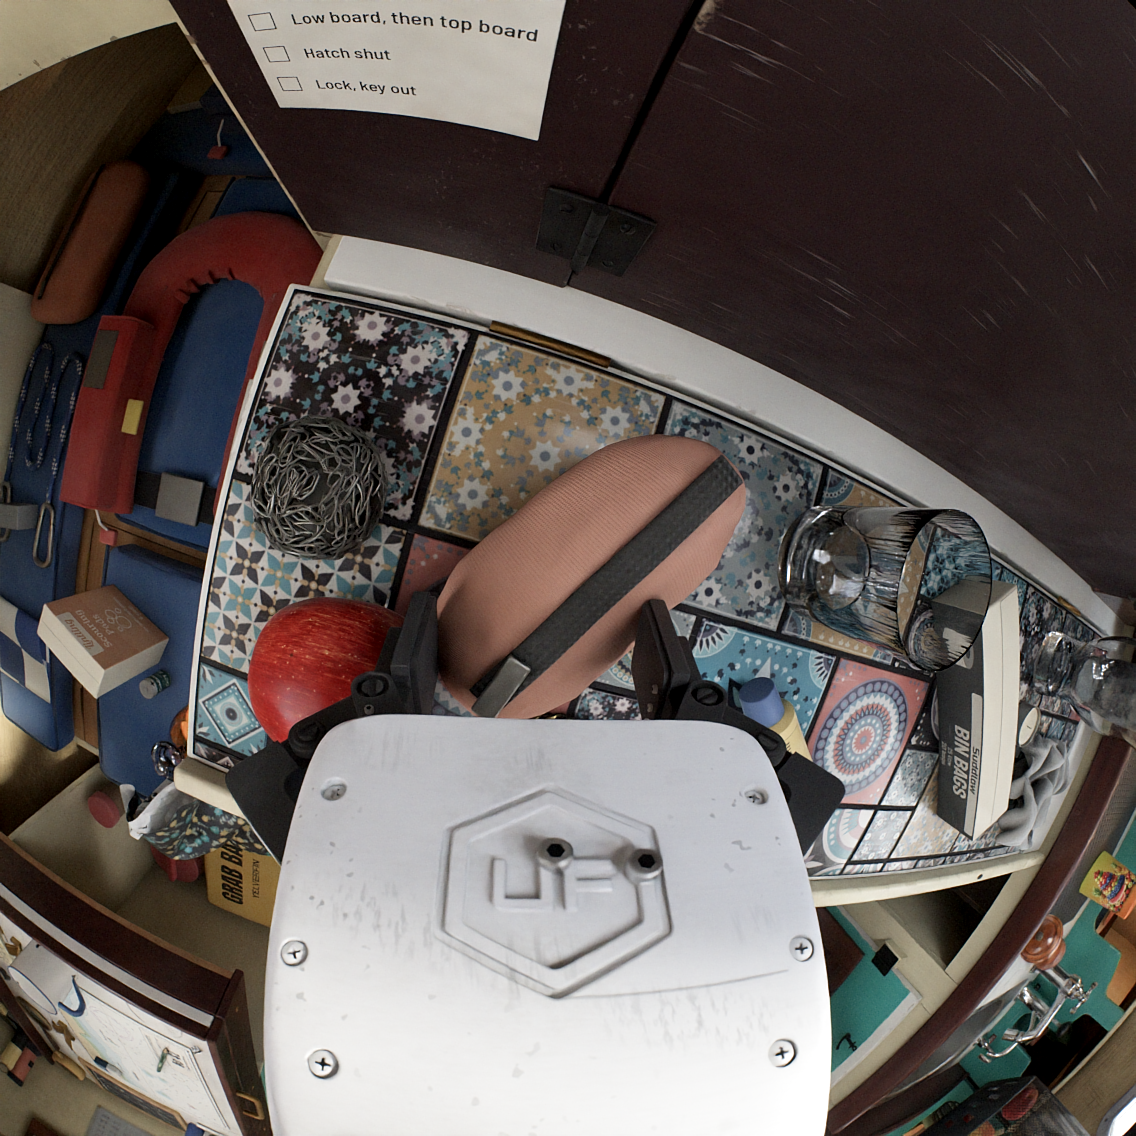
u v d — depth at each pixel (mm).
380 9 67
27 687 533
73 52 50
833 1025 532
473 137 126
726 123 92
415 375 236
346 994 55
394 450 239
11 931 277
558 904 73
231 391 542
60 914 325
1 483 484
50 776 738
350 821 84
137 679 565
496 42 80
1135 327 64
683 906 72
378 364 233
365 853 78
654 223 151
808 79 66
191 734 246
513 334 237
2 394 439
